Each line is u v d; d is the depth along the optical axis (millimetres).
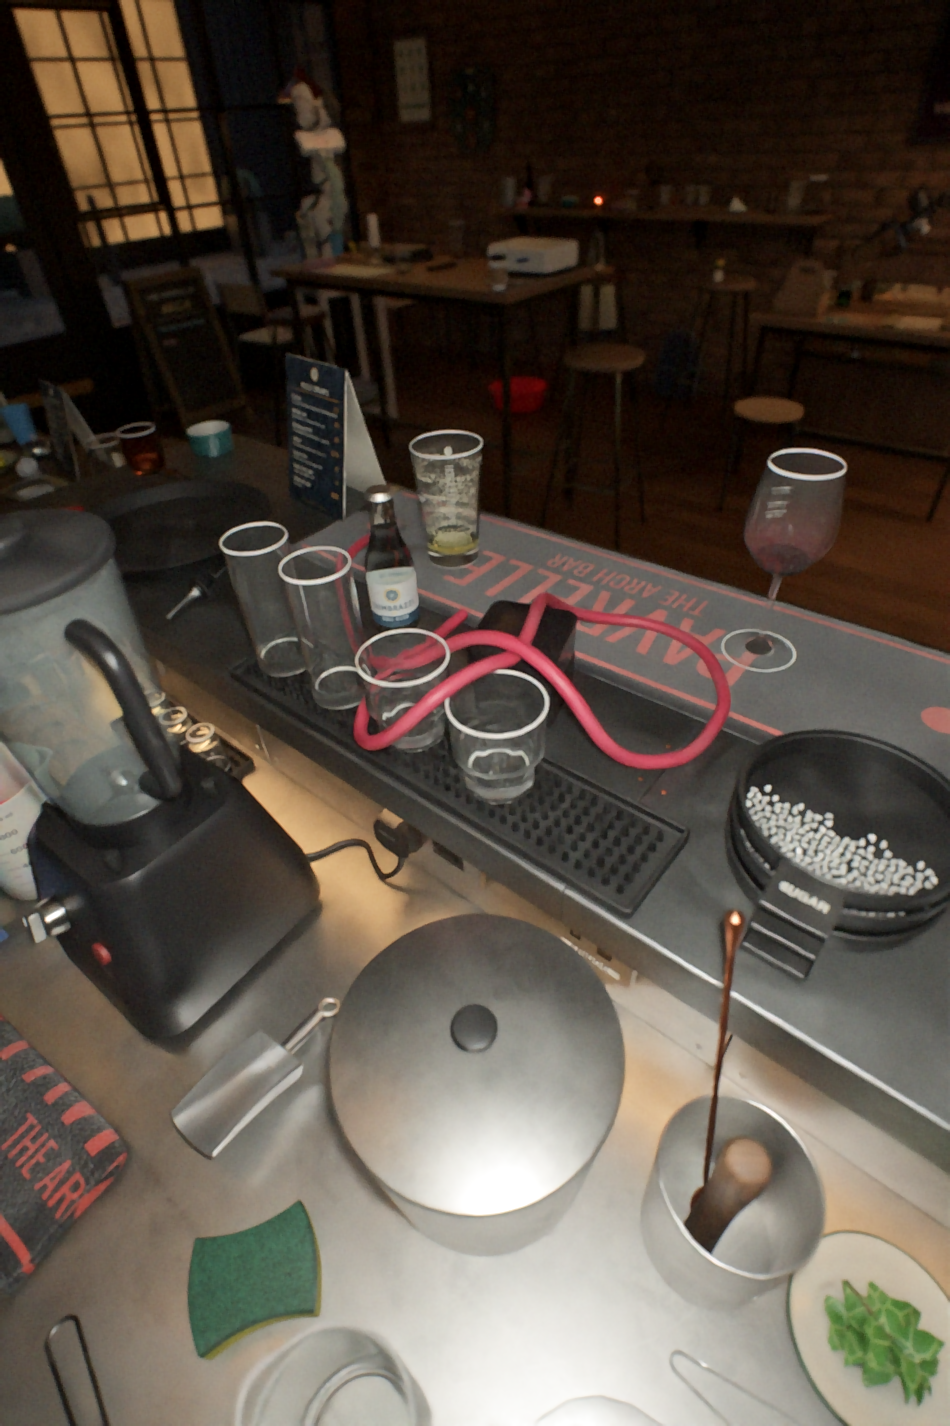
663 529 3232
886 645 745
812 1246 412
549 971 506
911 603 2678
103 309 4258
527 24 4168
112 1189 564
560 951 520
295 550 974
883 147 3457
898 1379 453
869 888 461
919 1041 439
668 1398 457
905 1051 435
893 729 648
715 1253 512
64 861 582
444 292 2705
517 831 578
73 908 600
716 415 4356
